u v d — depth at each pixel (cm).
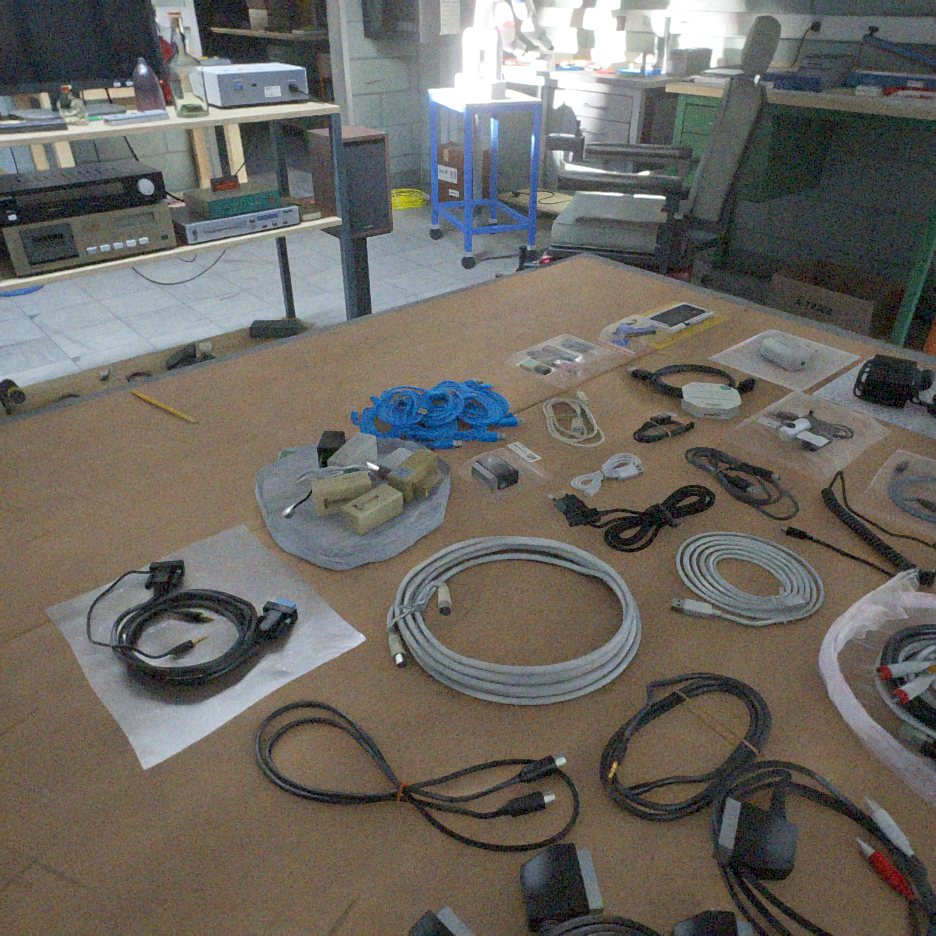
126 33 211.4
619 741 61.3
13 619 73.8
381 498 86.0
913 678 65.2
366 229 271.0
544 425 106.1
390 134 536.4
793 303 327.0
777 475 94.0
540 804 56.1
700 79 320.3
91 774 59.4
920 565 80.6
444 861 53.5
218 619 73.8
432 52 512.7
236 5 768.2
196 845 54.6
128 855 53.9
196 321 337.5
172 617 74.0
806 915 50.5
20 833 55.4
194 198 226.6
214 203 221.9
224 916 50.4
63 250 199.5
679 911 50.7
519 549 82.9
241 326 332.7
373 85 512.7
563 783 58.7
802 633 72.2
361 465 90.7
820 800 57.0
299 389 115.6
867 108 270.6
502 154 496.6
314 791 57.6
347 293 261.4
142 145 435.6
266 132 761.2
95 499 90.9
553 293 151.3
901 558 79.8
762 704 64.4
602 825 55.8
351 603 75.6
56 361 301.7
